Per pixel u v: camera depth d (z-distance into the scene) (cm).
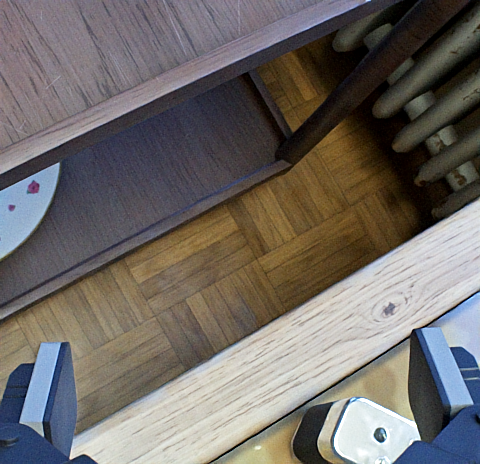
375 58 93.8
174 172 119.6
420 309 65.4
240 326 130.5
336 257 136.7
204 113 122.6
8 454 19.3
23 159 52.9
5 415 21.5
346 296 64.1
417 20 85.0
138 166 118.5
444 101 110.3
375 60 93.8
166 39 59.4
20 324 122.4
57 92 56.6
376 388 63.3
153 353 126.4
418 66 111.5
